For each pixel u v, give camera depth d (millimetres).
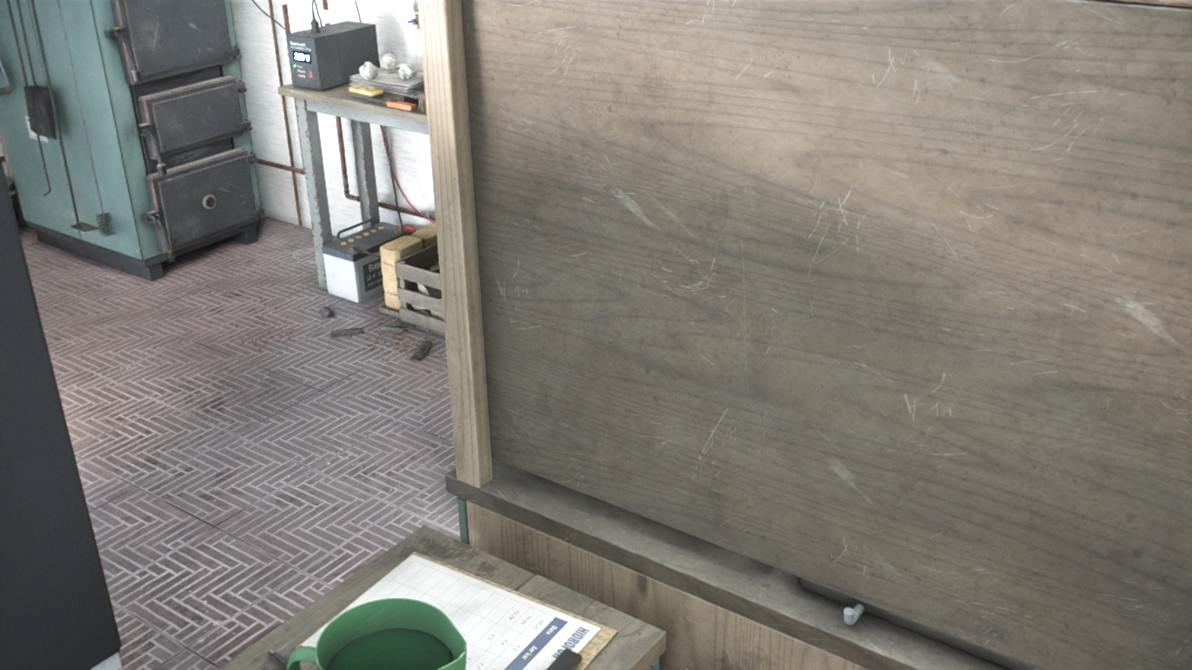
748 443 1343
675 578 1454
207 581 2892
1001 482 1169
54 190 4772
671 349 1359
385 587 1497
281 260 4829
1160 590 1111
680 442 1405
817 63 1119
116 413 3674
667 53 1214
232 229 4830
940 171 1087
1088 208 1019
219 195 4716
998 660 1276
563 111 1324
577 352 1451
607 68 1266
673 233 1296
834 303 1207
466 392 1559
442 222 1465
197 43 4460
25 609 1247
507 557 1638
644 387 1406
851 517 1295
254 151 5198
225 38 4558
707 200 1253
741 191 1223
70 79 4396
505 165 1407
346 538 3047
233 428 3577
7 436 1180
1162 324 1019
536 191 1393
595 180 1333
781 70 1145
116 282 4644
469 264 1480
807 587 1400
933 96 1064
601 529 1527
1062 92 996
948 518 1221
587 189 1345
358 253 4355
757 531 1385
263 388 3810
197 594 2846
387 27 4434
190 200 4608
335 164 4905
